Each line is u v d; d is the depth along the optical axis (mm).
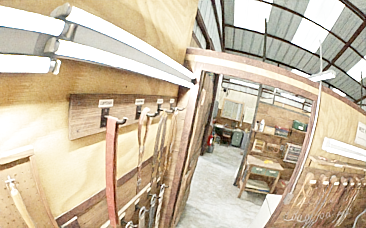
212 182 3647
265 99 5821
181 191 1540
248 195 3165
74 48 245
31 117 246
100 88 501
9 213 118
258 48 4377
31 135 250
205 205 2707
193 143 1520
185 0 967
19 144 207
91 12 337
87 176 499
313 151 1033
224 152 6043
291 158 2782
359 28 974
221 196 3073
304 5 1881
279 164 3001
